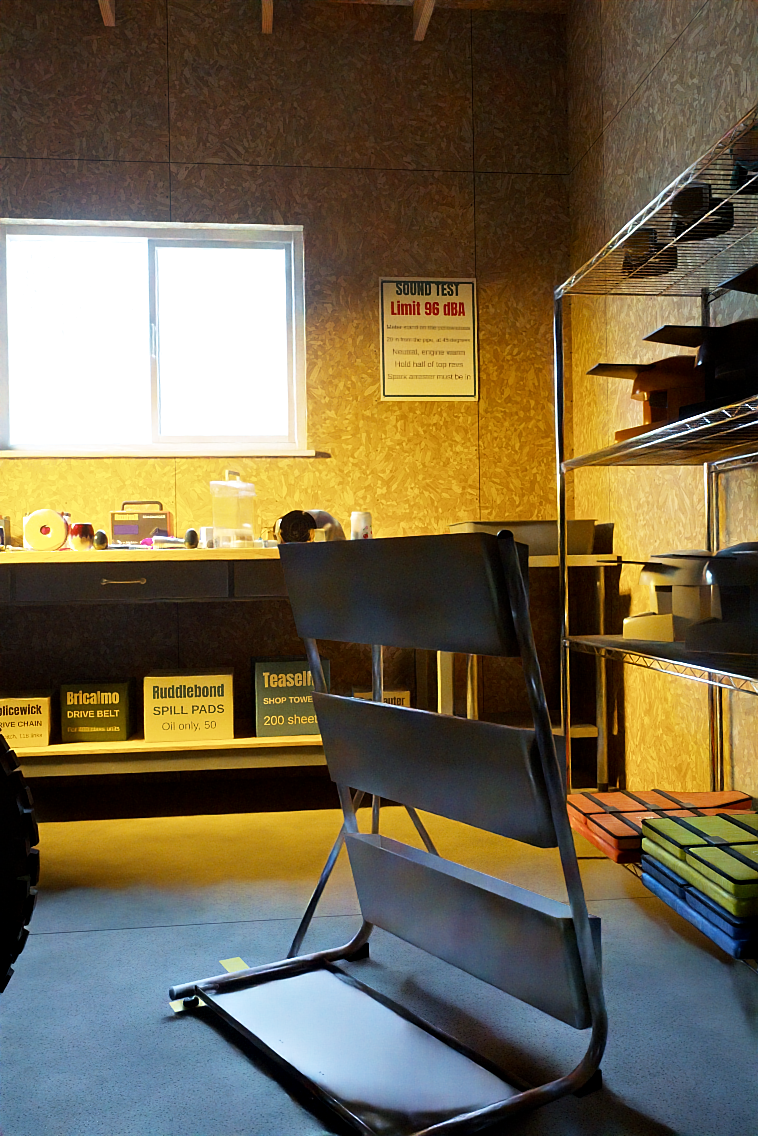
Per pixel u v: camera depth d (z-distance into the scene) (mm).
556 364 2767
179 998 1858
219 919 2340
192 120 3890
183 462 3883
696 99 2909
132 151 3862
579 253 3960
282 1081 1594
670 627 2500
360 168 3970
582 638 2688
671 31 3071
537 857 2790
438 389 4002
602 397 3730
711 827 2017
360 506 3967
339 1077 1572
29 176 3815
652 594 2667
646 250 2505
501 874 2642
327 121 3954
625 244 2584
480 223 4028
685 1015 1801
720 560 2174
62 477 3828
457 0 3963
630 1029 1751
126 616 3856
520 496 4046
